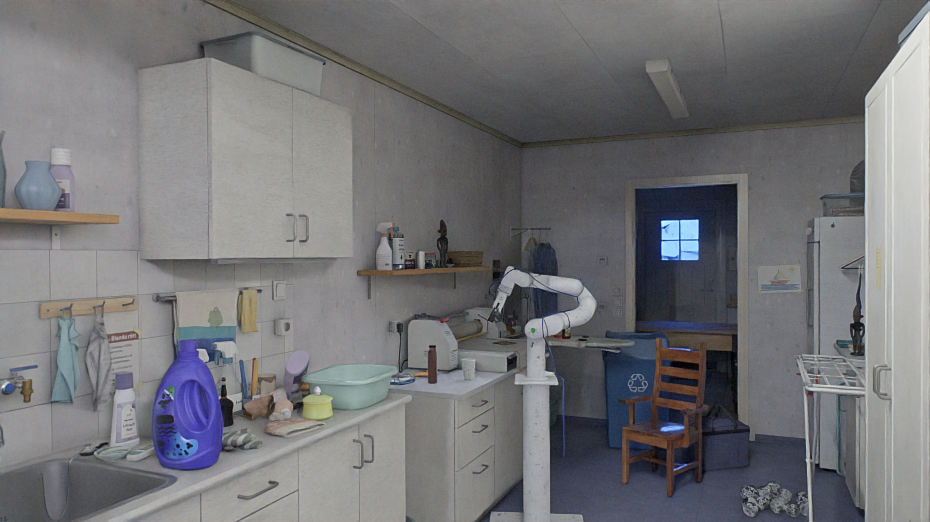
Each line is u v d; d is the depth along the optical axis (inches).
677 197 326.55
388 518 101.28
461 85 152.19
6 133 71.04
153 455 74.15
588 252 221.61
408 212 154.82
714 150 204.92
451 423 125.11
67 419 77.04
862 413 139.07
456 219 180.19
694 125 201.10
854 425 141.57
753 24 112.86
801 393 195.86
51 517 71.83
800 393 195.97
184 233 83.05
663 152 211.21
